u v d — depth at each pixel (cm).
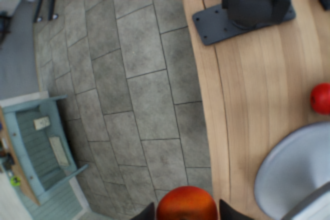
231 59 27.3
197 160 137.0
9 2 168.3
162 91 131.6
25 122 158.9
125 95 145.3
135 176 169.2
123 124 155.1
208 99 30.9
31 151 162.2
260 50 24.9
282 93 25.3
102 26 134.9
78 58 155.9
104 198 208.0
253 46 25.2
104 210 220.5
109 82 148.2
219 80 29.2
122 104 149.2
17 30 205.2
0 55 270.8
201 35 27.1
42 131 182.7
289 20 20.8
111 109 155.7
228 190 34.5
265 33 23.6
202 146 131.9
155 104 136.9
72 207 204.1
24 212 129.8
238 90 28.4
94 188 209.9
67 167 184.5
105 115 160.9
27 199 139.8
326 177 20.2
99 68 148.5
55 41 164.8
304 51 21.5
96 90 156.9
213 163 34.1
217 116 31.2
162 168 152.7
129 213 196.7
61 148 176.5
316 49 20.3
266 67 25.3
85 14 138.5
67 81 171.4
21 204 129.8
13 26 211.6
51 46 169.9
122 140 161.2
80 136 186.9
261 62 25.4
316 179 21.3
